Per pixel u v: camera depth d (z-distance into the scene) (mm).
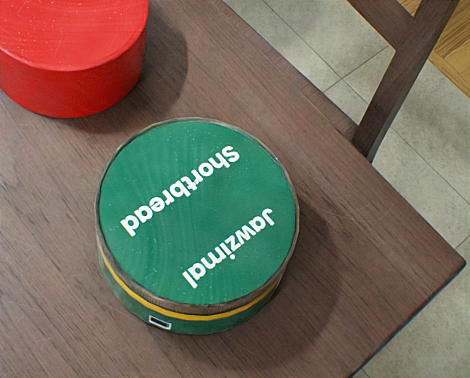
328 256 768
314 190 804
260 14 1937
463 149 1815
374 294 755
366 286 758
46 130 796
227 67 869
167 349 700
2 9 771
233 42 888
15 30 761
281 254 694
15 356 678
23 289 709
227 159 736
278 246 698
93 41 767
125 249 676
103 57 759
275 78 870
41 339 689
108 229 683
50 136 793
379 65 1907
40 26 767
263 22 1925
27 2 780
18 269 718
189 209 704
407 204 811
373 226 792
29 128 794
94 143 796
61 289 714
